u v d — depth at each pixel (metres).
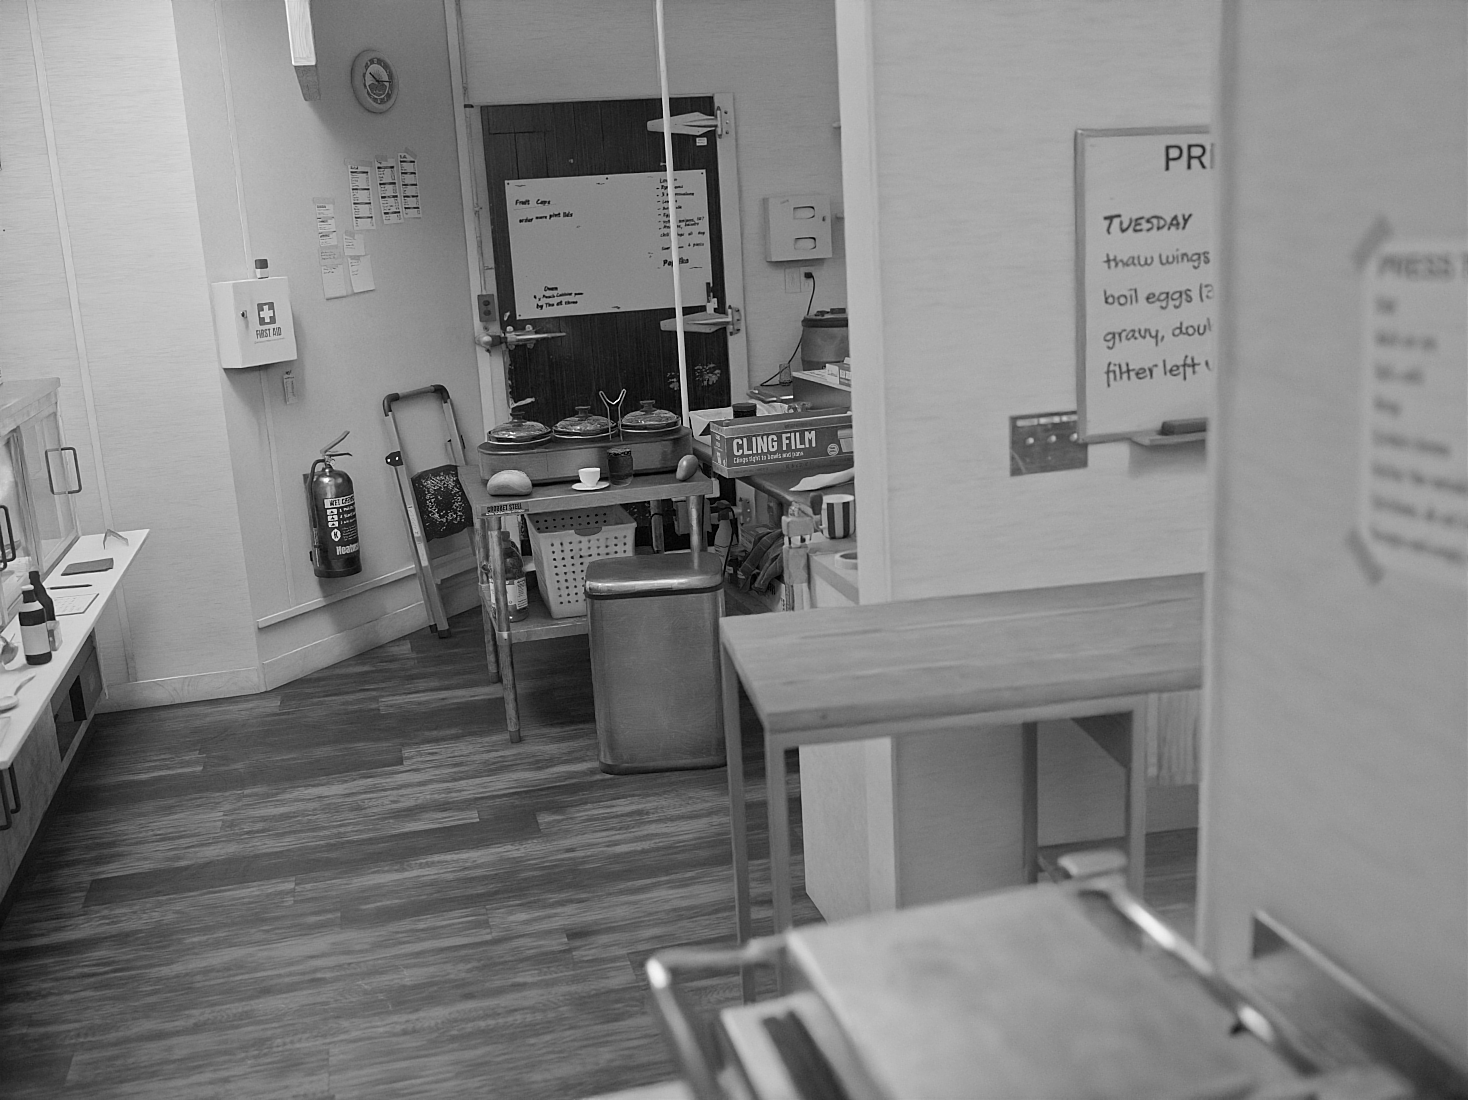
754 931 3.461
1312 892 1.411
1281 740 1.434
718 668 4.409
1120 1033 1.023
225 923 3.642
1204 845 1.579
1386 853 1.295
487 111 6.124
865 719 2.100
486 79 6.144
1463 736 1.183
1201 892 1.595
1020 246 2.643
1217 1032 1.192
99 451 5.123
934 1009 1.068
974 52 2.544
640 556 4.602
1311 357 1.321
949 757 2.830
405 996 3.255
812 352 6.453
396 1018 3.166
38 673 3.433
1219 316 1.443
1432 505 1.187
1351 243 1.249
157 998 3.297
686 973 3.289
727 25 6.353
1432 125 1.137
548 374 6.434
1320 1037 1.358
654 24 6.269
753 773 4.416
